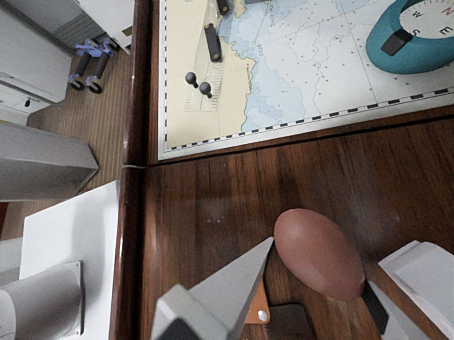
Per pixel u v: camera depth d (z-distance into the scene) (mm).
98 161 1467
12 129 1067
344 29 175
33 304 212
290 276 147
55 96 1826
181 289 61
